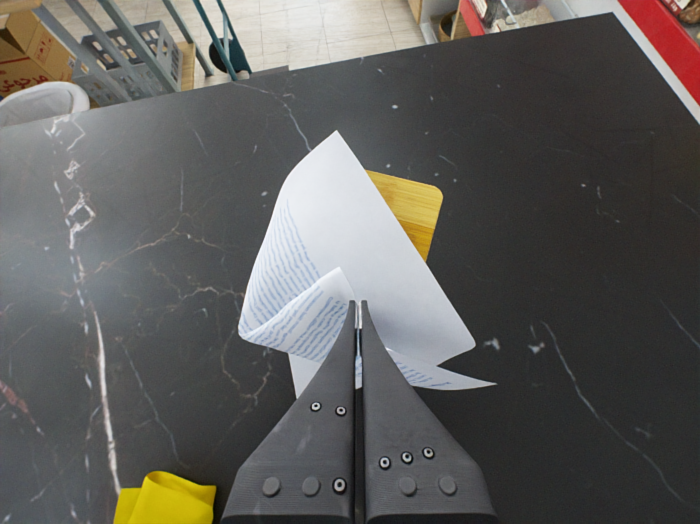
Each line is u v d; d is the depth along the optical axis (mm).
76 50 880
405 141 376
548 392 268
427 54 428
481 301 300
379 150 373
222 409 280
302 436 88
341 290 173
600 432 255
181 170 382
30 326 321
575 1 792
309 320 181
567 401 265
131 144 403
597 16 434
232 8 1969
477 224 330
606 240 314
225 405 281
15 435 283
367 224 206
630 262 305
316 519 71
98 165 394
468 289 305
